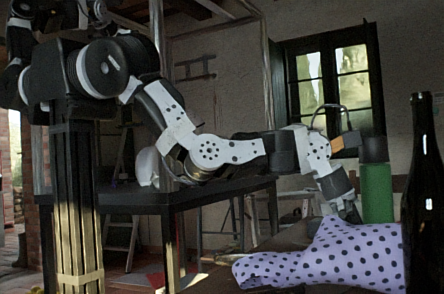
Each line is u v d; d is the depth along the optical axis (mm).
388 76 3089
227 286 695
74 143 711
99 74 637
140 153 1451
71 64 672
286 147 645
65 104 669
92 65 640
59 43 682
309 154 673
